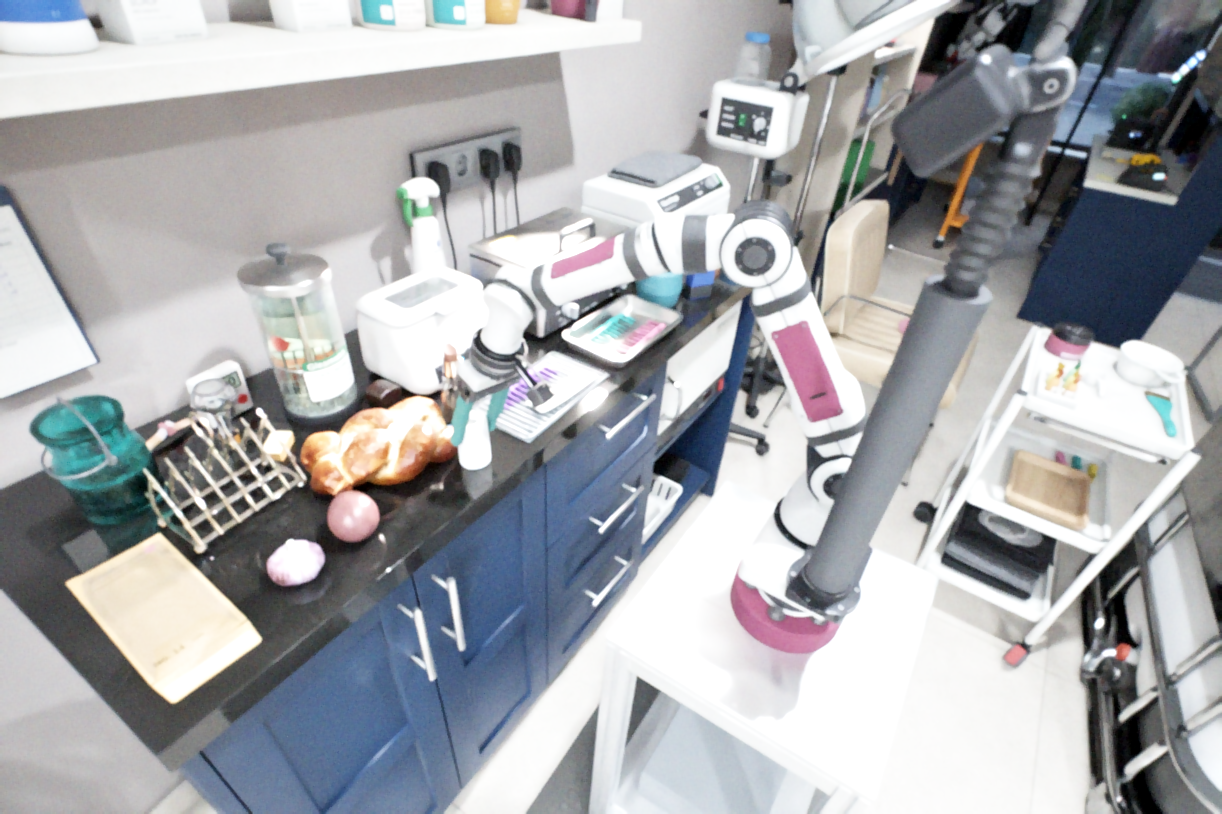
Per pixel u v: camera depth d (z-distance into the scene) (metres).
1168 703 1.336
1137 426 1.381
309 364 0.893
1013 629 1.862
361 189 1.097
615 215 1.393
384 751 0.966
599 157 1.655
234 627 0.681
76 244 0.787
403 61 0.828
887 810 1.437
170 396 0.961
